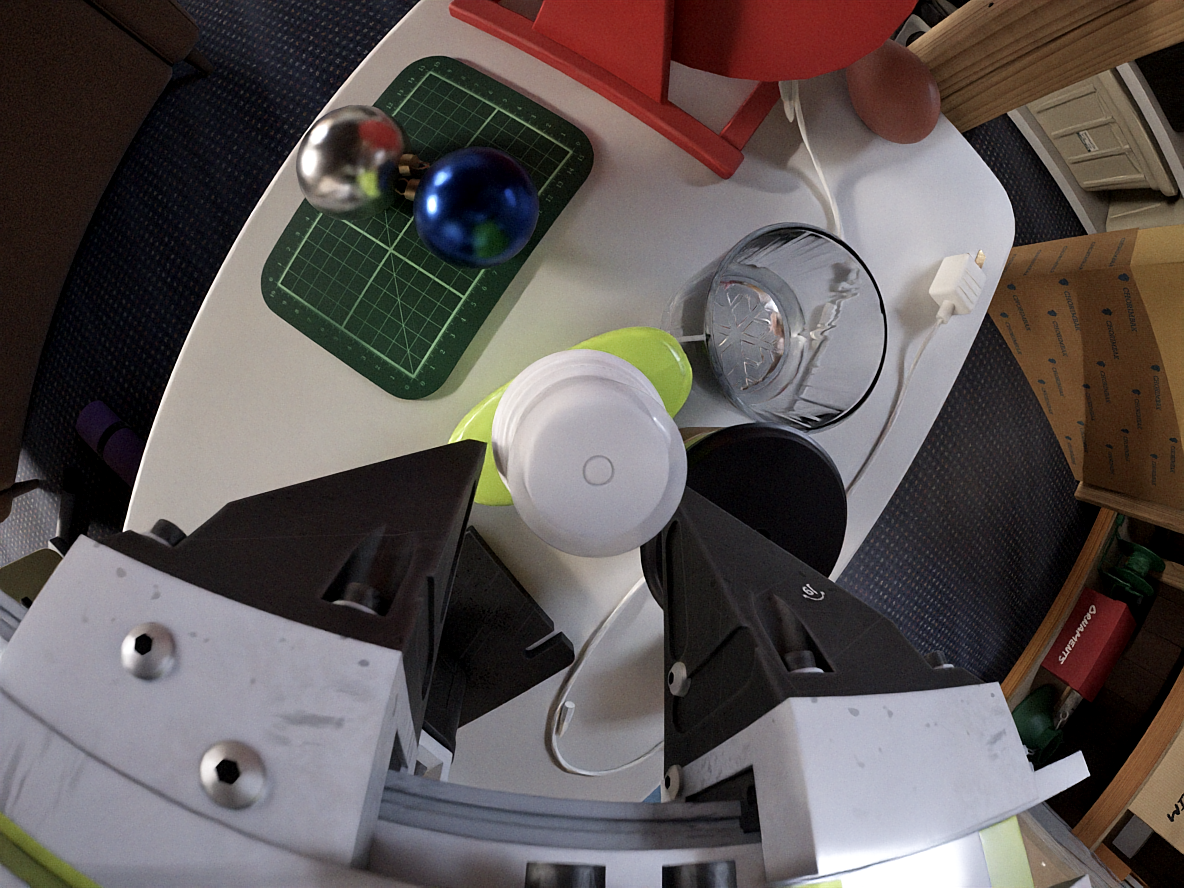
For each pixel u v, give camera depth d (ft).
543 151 0.777
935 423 3.645
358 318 0.787
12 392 2.054
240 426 0.795
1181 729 1.630
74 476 2.773
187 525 0.807
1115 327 2.293
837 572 0.979
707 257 0.846
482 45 0.735
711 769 0.184
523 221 0.656
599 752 0.986
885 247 0.880
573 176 0.790
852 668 0.180
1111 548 3.556
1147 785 1.635
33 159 1.397
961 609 4.041
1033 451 3.874
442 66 0.727
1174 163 1.878
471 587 0.856
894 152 0.850
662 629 0.949
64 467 2.832
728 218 0.838
